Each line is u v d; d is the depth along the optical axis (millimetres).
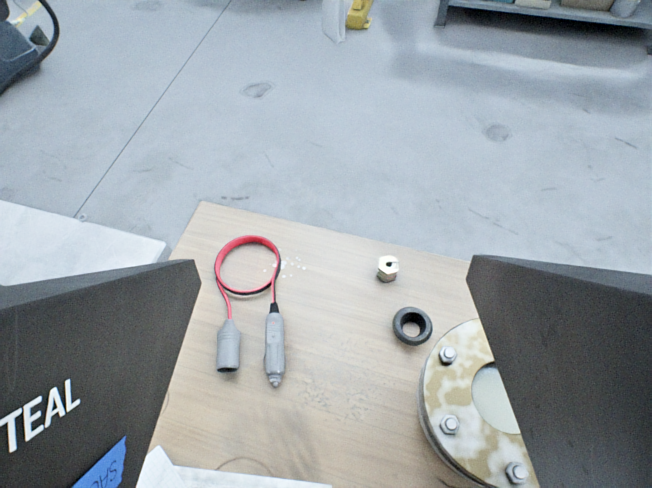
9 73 2075
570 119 1824
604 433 64
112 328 77
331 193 1674
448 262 488
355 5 2153
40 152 1866
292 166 1757
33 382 57
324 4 2111
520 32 2157
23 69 2065
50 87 2099
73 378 66
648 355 55
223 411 414
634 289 59
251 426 406
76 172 1795
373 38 2187
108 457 75
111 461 76
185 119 1934
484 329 114
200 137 1870
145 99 2019
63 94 2066
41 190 1751
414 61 2075
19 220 673
